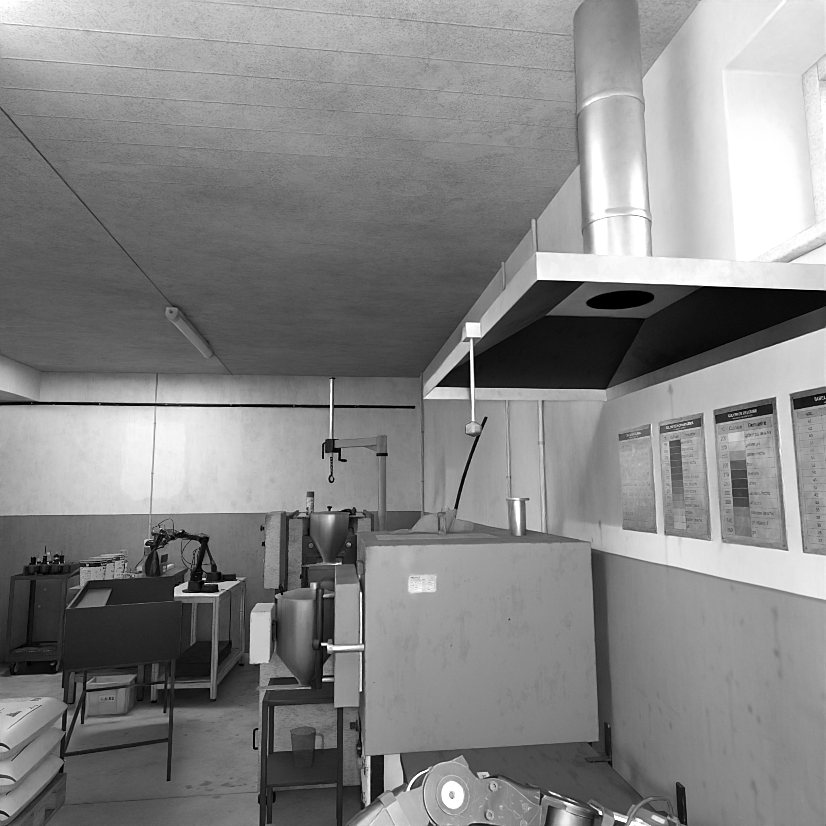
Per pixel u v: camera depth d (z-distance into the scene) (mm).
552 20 1650
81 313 4300
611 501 2070
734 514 1428
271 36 1701
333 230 2966
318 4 1590
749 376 1386
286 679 3109
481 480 3901
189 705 4720
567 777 1697
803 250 1215
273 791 3353
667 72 1745
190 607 6226
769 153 1480
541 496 2696
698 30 1596
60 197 2615
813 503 1193
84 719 4444
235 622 6262
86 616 3427
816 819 1183
